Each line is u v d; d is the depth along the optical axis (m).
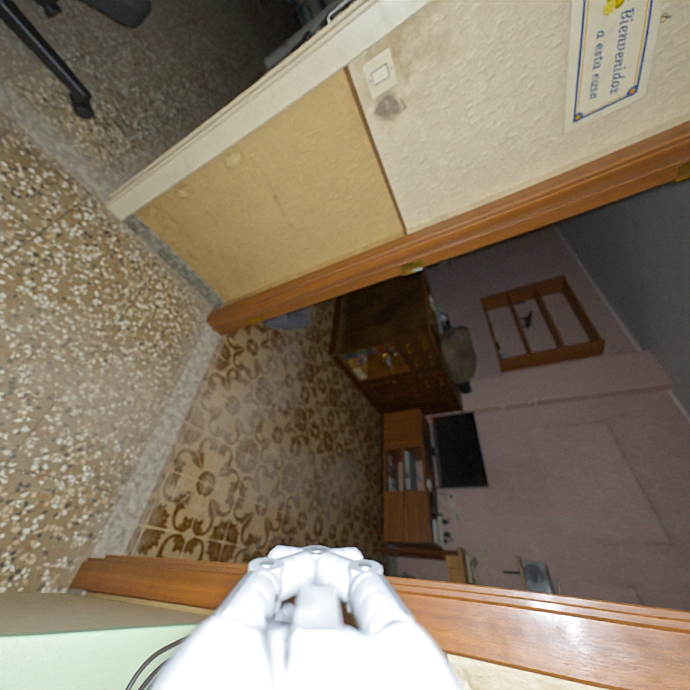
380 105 0.917
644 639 0.389
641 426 2.644
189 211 1.242
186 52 1.947
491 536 2.667
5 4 0.983
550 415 3.005
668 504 2.317
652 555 2.211
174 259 1.426
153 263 1.382
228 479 1.479
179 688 0.094
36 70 1.157
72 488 0.957
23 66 1.122
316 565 0.196
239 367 1.720
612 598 2.179
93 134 1.282
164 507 1.184
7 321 0.916
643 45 0.780
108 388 1.104
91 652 0.351
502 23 0.778
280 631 0.107
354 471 2.691
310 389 2.347
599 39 0.777
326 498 2.200
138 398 1.189
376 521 2.861
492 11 0.765
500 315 3.958
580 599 0.467
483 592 0.519
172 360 1.356
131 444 1.130
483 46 0.810
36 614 0.504
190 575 0.736
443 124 0.941
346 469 2.568
